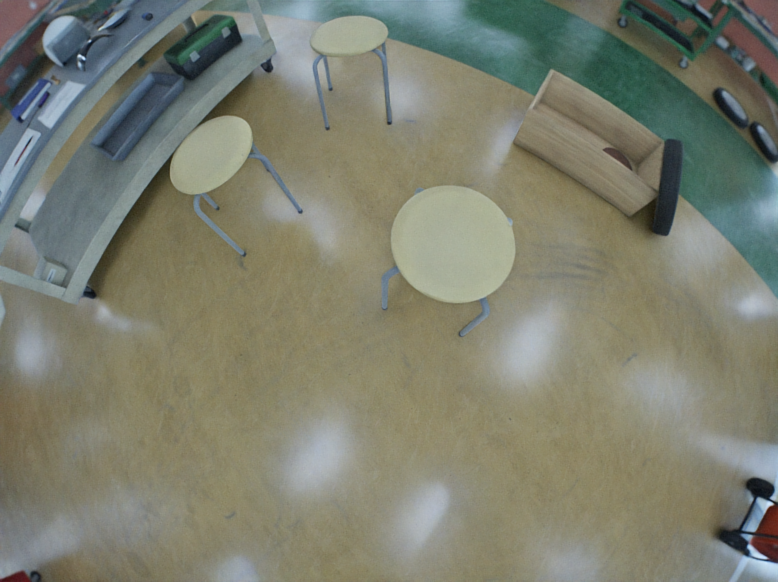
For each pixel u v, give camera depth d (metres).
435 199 0.782
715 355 1.085
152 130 1.153
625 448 1.015
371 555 0.949
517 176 1.303
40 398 1.066
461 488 1.012
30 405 1.051
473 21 1.621
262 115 1.419
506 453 1.038
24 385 1.078
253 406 1.090
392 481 1.024
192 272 1.220
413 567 0.934
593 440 1.033
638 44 1.673
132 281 1.218
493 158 1.326
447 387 1.102
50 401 1.065
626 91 1.486
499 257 0.744
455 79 1.458
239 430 1.068
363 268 1.210
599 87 1.479
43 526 0.855
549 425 1.057
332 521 0.985
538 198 1.276
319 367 1.125
